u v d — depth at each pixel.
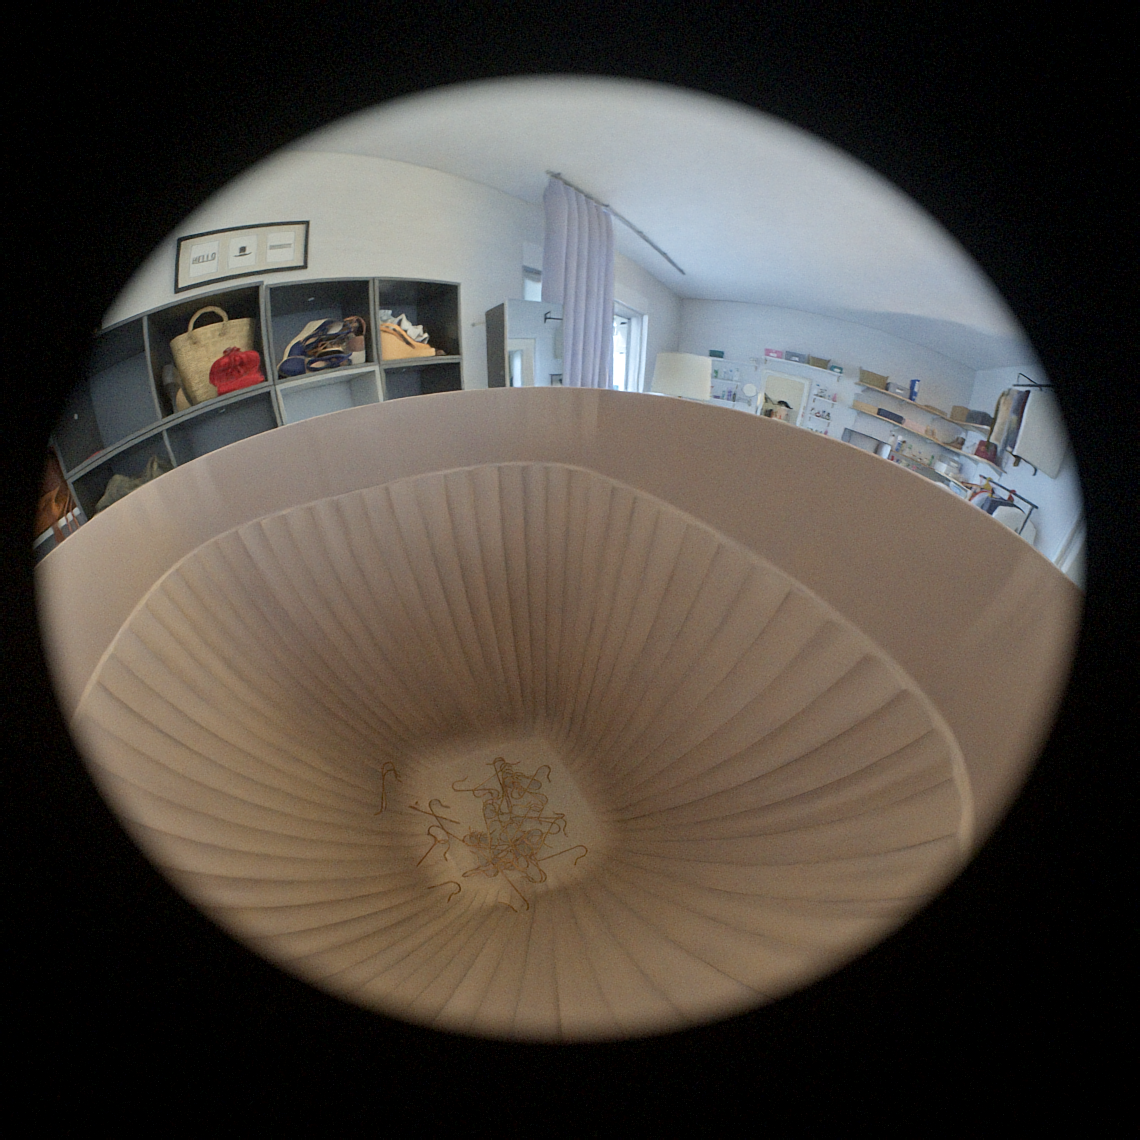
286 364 0.575
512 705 0.245
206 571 0.077
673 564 0.098
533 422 0.126
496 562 0.163
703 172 0.487
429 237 0.798
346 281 0.517
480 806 0.197
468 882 0.135
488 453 0.132
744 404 3.163
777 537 0.065
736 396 3.172
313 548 0.114
